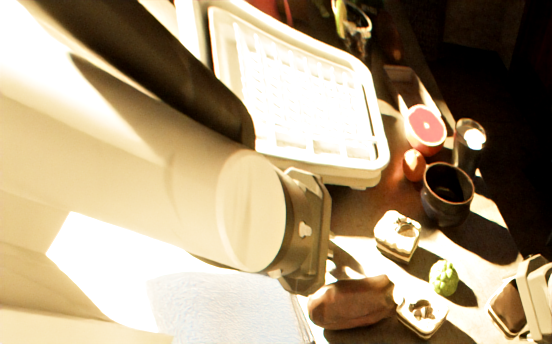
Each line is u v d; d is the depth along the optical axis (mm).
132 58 225
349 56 862
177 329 481
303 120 723
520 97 3304
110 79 216
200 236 214
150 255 550
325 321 529
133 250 548
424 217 772
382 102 956
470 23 3325
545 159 3020
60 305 246
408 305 578
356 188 749
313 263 403
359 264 650
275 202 251
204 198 205
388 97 977
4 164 213
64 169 208
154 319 495
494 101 3296
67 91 205
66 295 248
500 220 846
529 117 3218
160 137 206
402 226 659
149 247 556
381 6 1100
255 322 527
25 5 213
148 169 204
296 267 354
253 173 226
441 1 3051
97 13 214
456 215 727
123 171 205
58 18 212
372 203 745
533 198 2666
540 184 2787
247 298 540
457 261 730
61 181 212
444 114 1024
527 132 3176
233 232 218
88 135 204
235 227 218
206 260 292
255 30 795
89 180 209
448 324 636
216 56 708
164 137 207
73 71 210
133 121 206
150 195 207
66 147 205
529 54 3142
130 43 222
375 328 587
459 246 756
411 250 657
